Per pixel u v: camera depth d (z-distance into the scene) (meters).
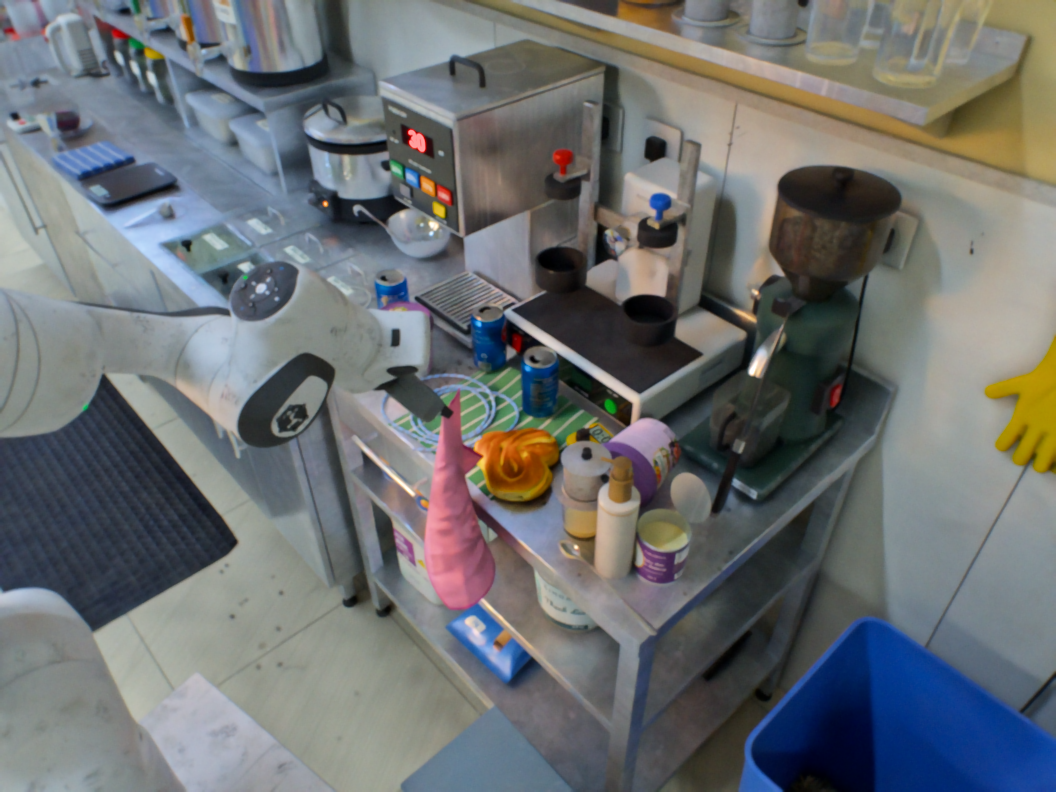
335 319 0.784
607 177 1.607
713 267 1.503
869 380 1.335
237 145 2.296
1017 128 1.033
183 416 2.444
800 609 1.685
